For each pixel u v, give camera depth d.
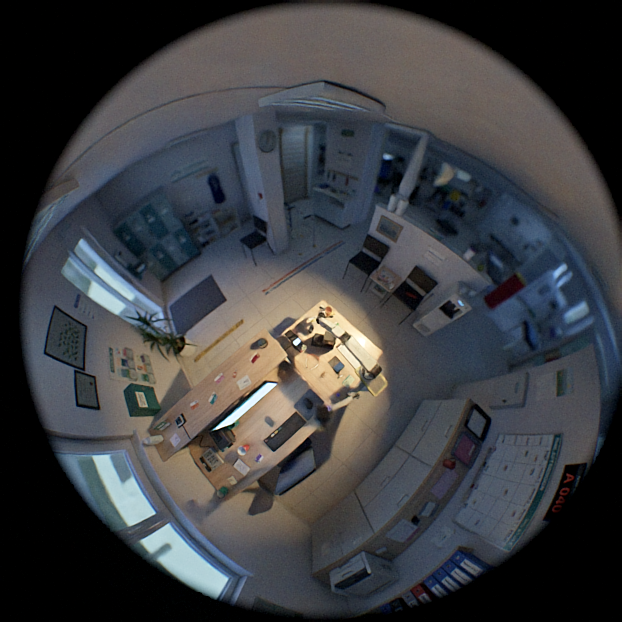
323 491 1.264
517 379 0.905
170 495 0.346
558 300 1.912
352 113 1.112
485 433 0.872
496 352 2.286
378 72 0.168
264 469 0.907
